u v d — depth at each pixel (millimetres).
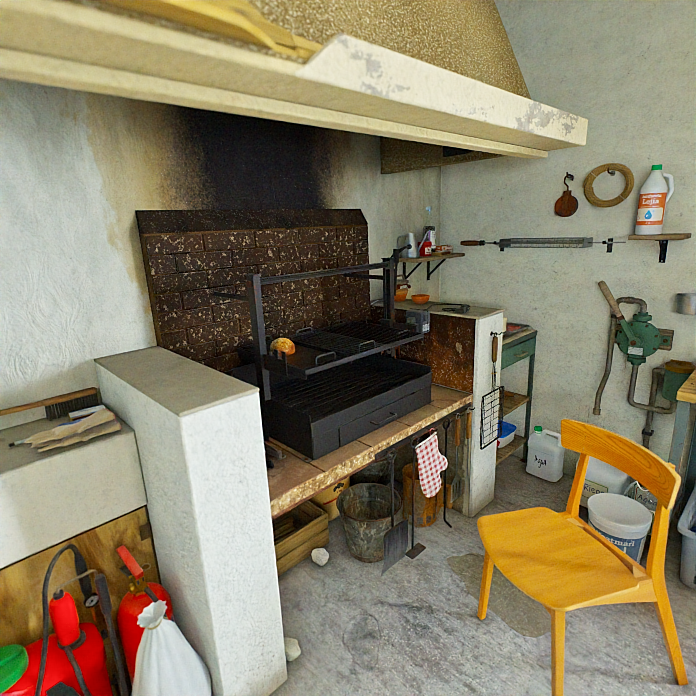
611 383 2365
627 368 2294
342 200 2300
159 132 1635
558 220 2382
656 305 2141
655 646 1574
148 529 1493
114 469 1373
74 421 1432
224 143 1814
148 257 1630
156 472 1331
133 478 1419
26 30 589
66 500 1292
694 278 2014
